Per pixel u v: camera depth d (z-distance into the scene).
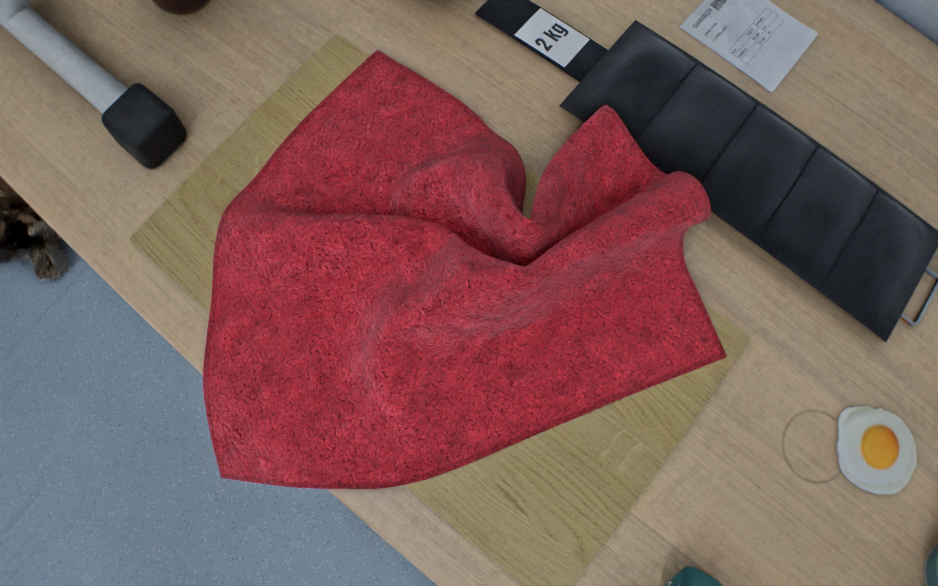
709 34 0.615
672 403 0.517
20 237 1.299
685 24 0.618
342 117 0.579
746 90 0.599
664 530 0.494
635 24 0.602
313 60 0.601
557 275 0.478
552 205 0.501
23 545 1.188
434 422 0.506
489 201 0.496
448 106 0.582
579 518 0.494
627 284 0.537
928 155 0.583
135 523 1.203
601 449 0.508
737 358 0.531
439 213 0.536
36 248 1.297
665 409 0.516
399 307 0.497
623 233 0.478
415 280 0.515
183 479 1.226
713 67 0.606
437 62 0.604
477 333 0.512
